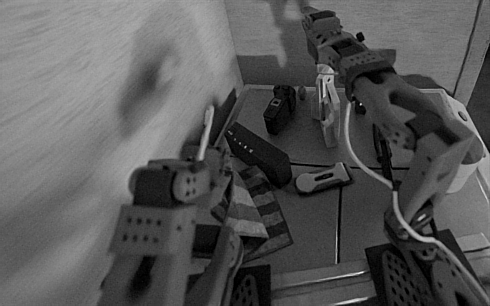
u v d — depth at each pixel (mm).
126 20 356
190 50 544
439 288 213
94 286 294
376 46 709
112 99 326
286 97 585
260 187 434
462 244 294
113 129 324
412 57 708
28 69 226
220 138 574
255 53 787
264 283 272
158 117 428
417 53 699
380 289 260
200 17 585
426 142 180
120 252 141
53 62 247
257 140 459
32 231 234
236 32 759
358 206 395
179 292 143
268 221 379
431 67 714
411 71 732
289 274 283
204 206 221
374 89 253
